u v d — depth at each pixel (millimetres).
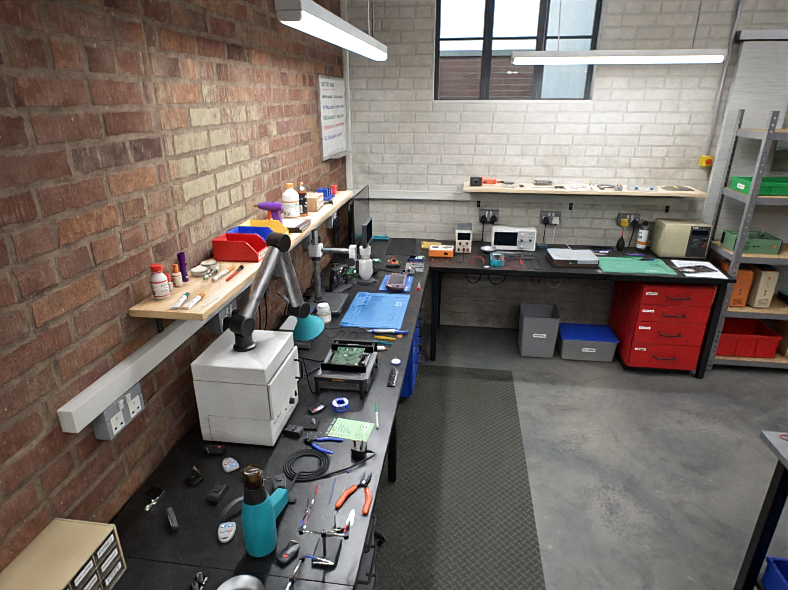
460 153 3698
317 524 1317
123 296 1360
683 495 2412
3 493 1024
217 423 1597
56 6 1093
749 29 3181
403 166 3791
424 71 3530
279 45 2372
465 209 3845
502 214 3821
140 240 1421
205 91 1730
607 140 3531
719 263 3665
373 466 1523
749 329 3697
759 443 2773
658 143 3491
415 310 2636
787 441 1640
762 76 3206
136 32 1357
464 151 3690
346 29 1797
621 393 3242
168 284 1490
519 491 2436
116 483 1367
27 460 1076
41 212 1084
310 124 2902
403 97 3612
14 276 1024
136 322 1421
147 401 1490
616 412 3047
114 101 1288
